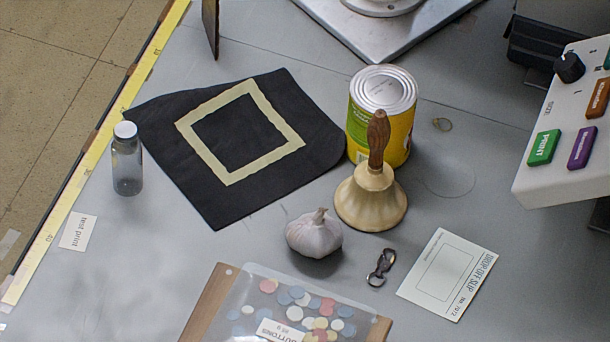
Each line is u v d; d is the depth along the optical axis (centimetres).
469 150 207.2
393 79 199.8
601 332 192.5
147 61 213.3
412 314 192.9
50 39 330.0
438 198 202.7
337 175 204.1
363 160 203.5
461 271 196.4
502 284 195.8
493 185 204.2
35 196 307.8
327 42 216.5
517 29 210.1
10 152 313.4
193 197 201.0
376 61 213.1
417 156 206.3
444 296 194.3
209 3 210.2
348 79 213.0
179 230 198.4
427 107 210.9
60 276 194.0
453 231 200.0
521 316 193.4
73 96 321.8
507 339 191.5
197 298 193.0
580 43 201.4
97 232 197.8
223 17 218.3
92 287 193.3
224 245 197.4
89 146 205.1
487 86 213.3
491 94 212.6
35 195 307.9
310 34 217.2
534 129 195.1
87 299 192.3
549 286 195.9
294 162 204.7
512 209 202.2
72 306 191.7
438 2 219.5
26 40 329.6
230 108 208.4
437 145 207.4
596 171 183.2
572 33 207.6
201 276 194.8
